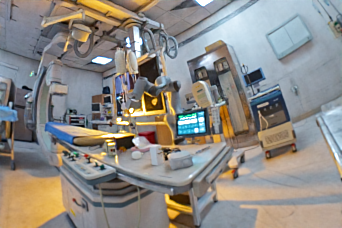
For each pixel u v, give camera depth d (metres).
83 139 0.897
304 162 0.432
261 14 2.530
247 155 1.112
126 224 0.280
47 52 3.031
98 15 2.537
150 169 0.431
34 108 2.177
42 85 2.518
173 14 3.232
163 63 1.708
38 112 2.173
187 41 3.728
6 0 2.072
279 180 0.426
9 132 2.261
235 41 2.773
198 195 0.240
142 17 2.824
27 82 3.879
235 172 0.790
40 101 2.361
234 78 2.100
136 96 0.987
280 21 2.169
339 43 1.117
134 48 2.488
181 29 3.839
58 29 2.763
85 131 1.262
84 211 0.352
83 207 0.356
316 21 1.582
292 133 0.771
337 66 1.031
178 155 0.457
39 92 2.430
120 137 0.864
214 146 0.545
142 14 2.812
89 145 0.882
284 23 2.039
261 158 0.882
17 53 4.080
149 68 1.938
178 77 3.457
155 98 1.645
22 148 1.807
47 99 2.504
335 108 0.141
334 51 1.155
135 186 0.513
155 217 0.361
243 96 1.843
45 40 3.492
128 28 2.832
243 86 1.971
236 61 2.421
